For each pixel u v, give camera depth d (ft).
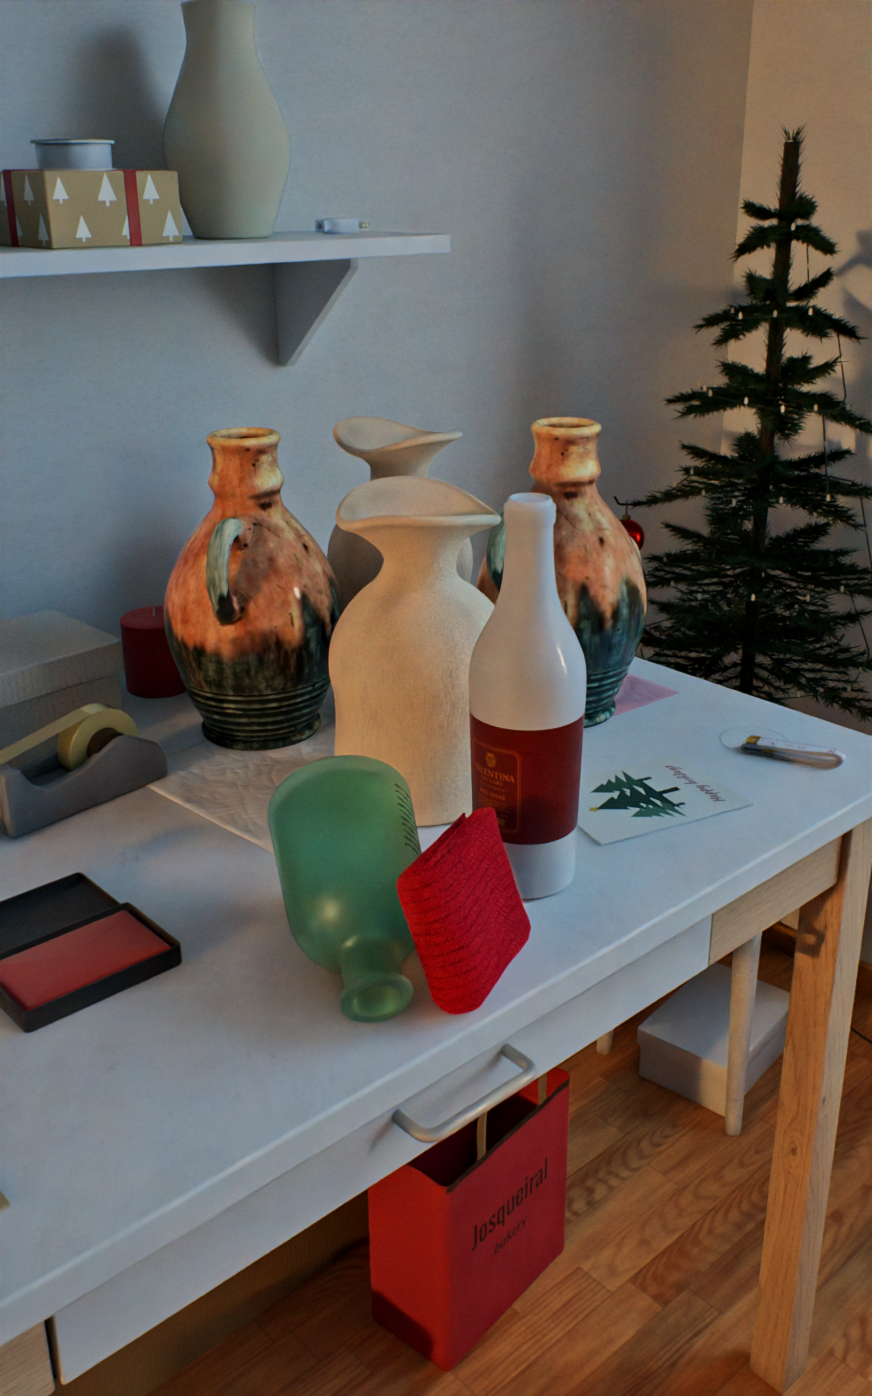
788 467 4.992
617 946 2.812
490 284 5.190
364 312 4.795
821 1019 3.943
